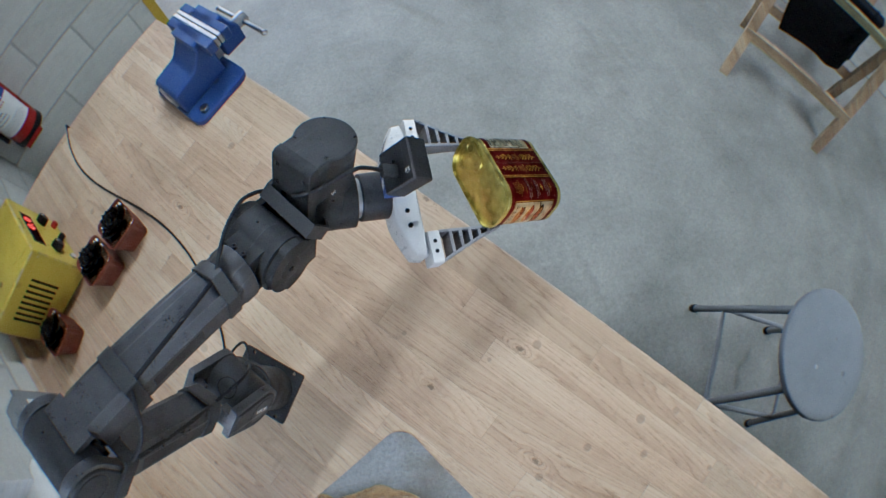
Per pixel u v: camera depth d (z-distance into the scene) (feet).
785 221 5.299
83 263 2.188
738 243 5.271
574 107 5.748
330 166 1.379
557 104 5.765
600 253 5.331
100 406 0.986
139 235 2.420
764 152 5.527
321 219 1.561
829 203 5.322
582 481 2.094
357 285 2.354
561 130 5.683
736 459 2.054
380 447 2.169
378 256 2.381
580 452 2.128
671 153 5.564
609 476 2.091
